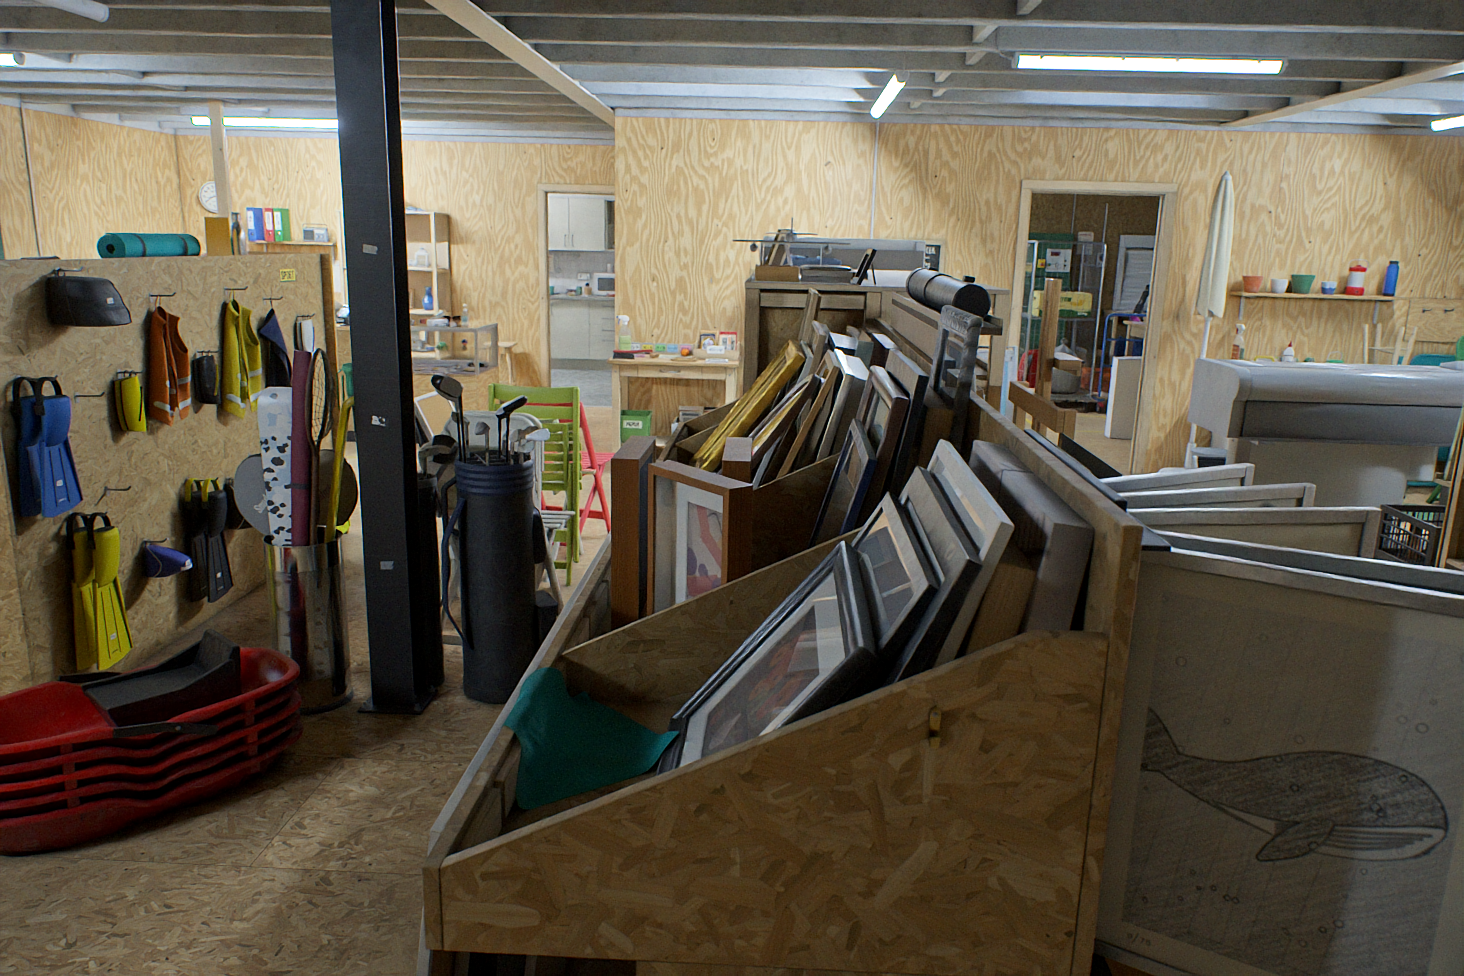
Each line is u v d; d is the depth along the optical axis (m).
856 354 2.441
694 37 4.710
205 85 6.569
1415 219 7.244
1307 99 6.096
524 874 0.958
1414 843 0.925
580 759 1.307
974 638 0.973
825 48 4.740
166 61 5.954
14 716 2.872
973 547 1.008
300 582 3.486
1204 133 7.170
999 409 3.293
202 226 9.917
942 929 0.954
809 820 0.934
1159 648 1.013
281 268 4.939
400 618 3.559
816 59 5.262
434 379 3.422
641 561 1.738
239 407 4.477
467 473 3.512
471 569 3.591
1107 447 8.813
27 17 4.805
